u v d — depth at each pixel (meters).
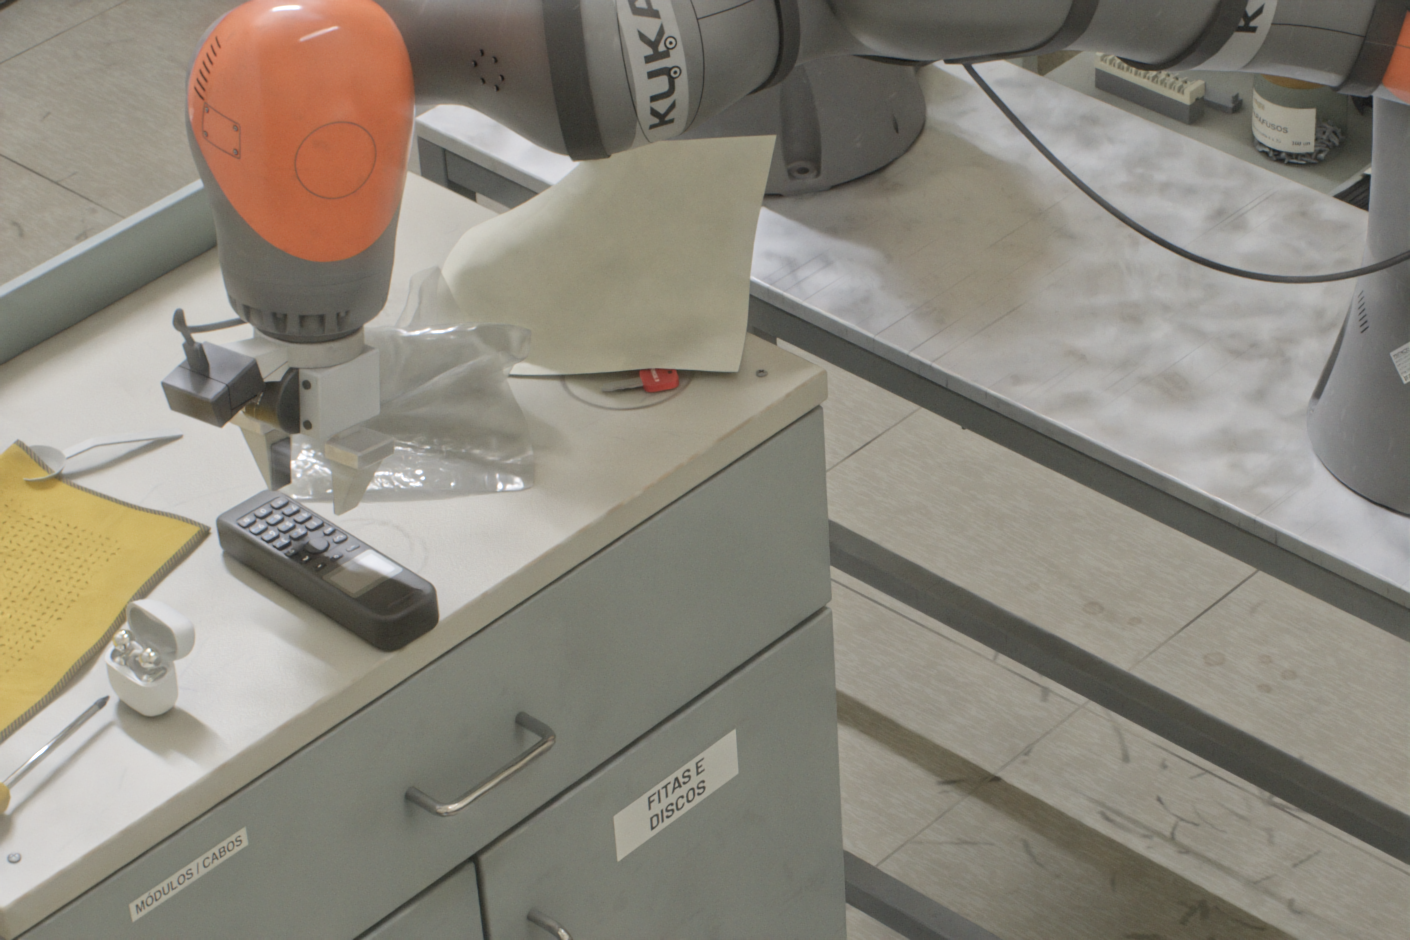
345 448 2.385
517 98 2.356
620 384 2.620
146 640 2.362
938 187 3.101
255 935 2.415
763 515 2.650
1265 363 2.901
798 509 2.679
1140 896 3.604
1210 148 3.138
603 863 2.669
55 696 2.382
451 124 3.191
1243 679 3.847
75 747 2.343
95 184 4.607
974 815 3.696
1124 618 3.926
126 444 2.586
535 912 2.623
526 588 2.482
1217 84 4.142
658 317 2.679
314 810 2.411
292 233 2.297
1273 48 2.502
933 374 2.914
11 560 2.482
